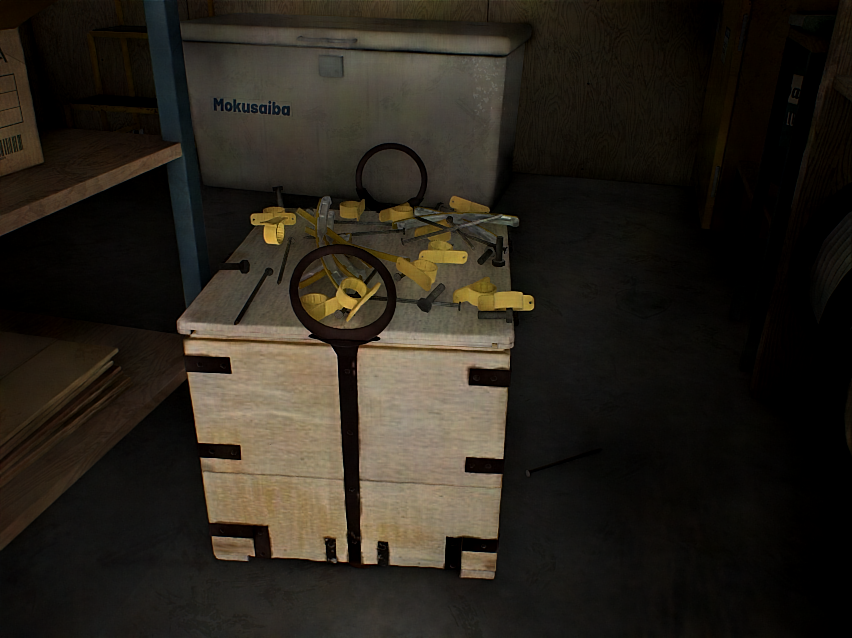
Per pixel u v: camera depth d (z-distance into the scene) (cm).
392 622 99.5
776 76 200.9
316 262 109.1
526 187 280.8
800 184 131.9
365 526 103.5
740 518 118.7
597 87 276.9
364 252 84.0
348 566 108.3
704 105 260.1
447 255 108.2
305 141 257.6
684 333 175.7
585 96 279.3
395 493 100.6
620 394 151.2
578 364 161.9
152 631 97.6
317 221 108.7
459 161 247.0
